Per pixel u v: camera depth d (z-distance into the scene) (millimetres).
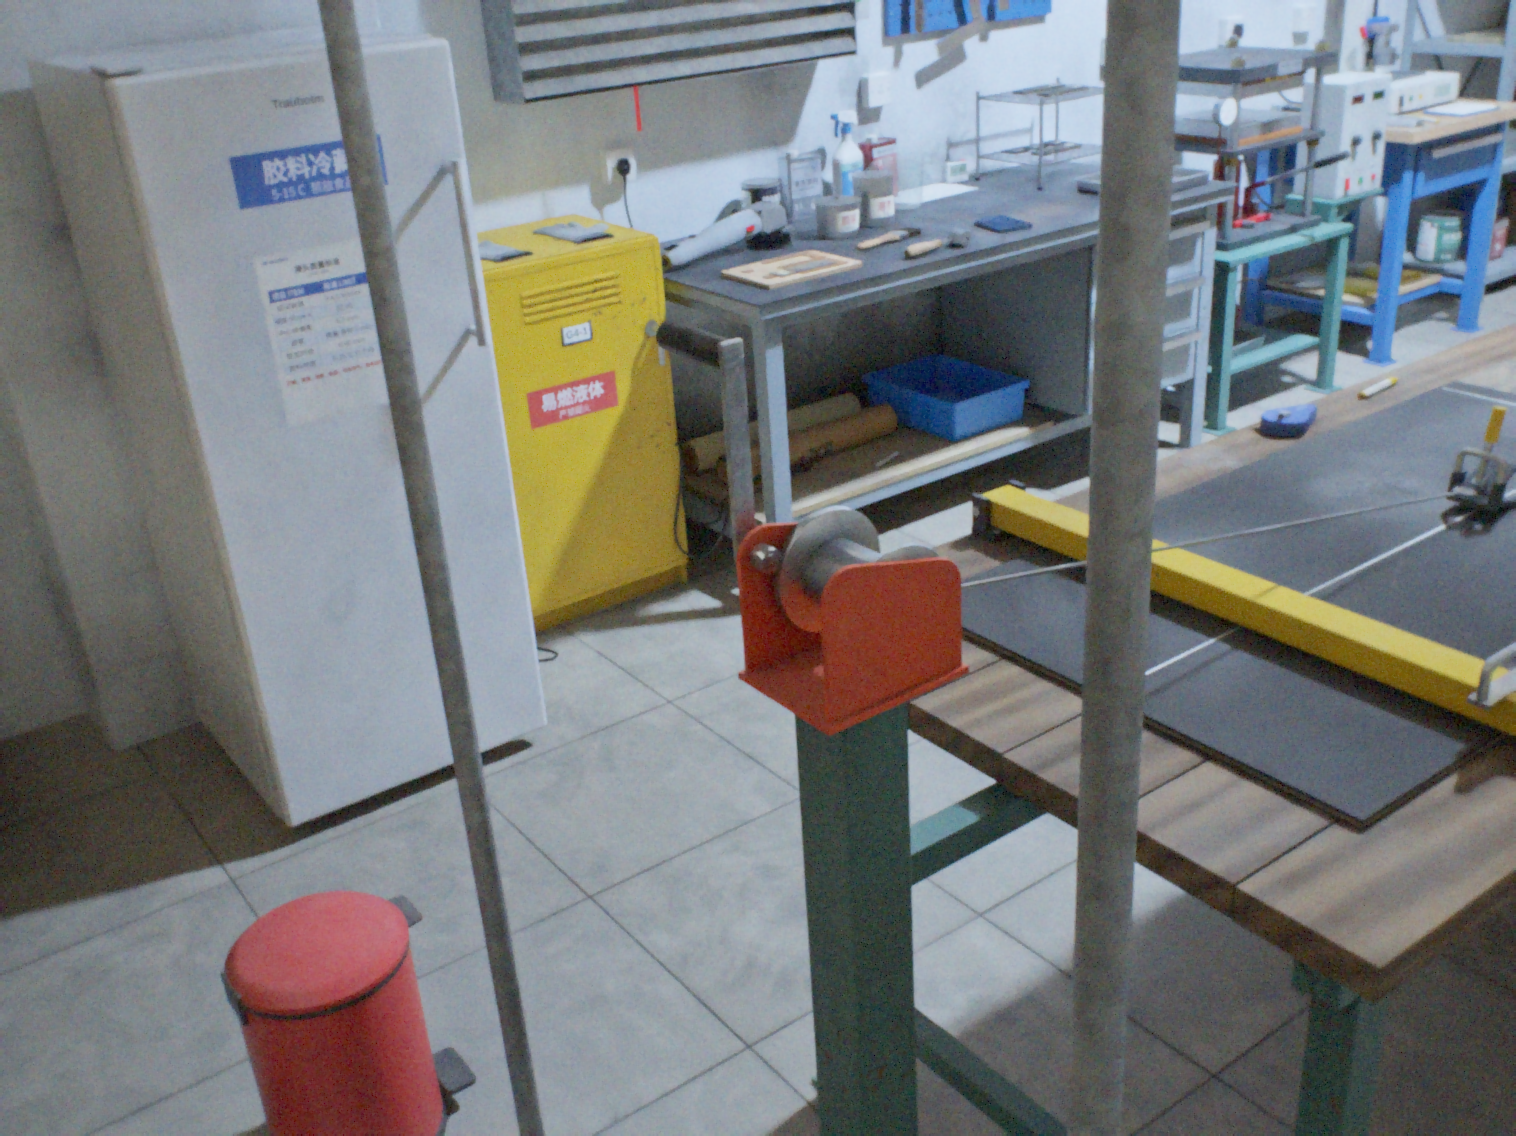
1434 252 5892
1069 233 3848
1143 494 746
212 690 3081
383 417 2725
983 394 4172
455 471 2848
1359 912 1301
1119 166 679
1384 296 5055
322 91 2477
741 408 1317
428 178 2634
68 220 2840
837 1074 1572
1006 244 3711
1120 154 677
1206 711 1601
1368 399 2497
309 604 2753
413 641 2909
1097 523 759
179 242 2417
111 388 2991
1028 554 1994
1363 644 1624
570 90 3513
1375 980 1242
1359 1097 1403
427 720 2986
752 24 3778
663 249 3650
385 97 2543
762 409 3496
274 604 2712
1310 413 2383
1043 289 4165
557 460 3511
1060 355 4189
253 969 1981
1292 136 4535
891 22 4184
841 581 1257
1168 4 647
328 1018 1952
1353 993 1322
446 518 2868
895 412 4346
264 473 2623
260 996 1947
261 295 2464
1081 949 876
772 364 3437
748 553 1350
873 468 4034
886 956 1496
